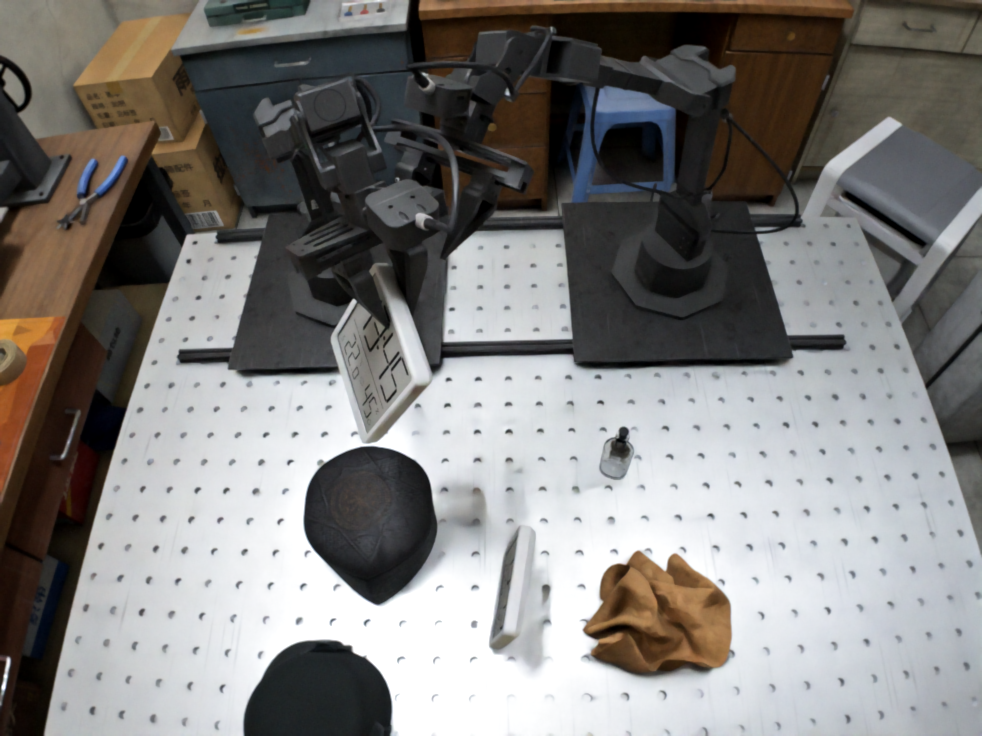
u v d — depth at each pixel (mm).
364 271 574
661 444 1018
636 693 823
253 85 1853
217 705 833
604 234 1228
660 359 1073
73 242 1268
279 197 2245
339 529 855
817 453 994
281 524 987
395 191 499
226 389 1112
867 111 2028
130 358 1815
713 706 807
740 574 900
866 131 2101
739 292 1140
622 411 1053
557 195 2332
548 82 1840
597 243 1217
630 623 809
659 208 1073
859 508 940
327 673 766
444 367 1115
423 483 895
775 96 1844
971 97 1944
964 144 2133
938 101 1971
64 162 1399
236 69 1799
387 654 866
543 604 895
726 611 837
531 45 607
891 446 992
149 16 2098
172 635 886
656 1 1588
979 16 1670
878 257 1577
